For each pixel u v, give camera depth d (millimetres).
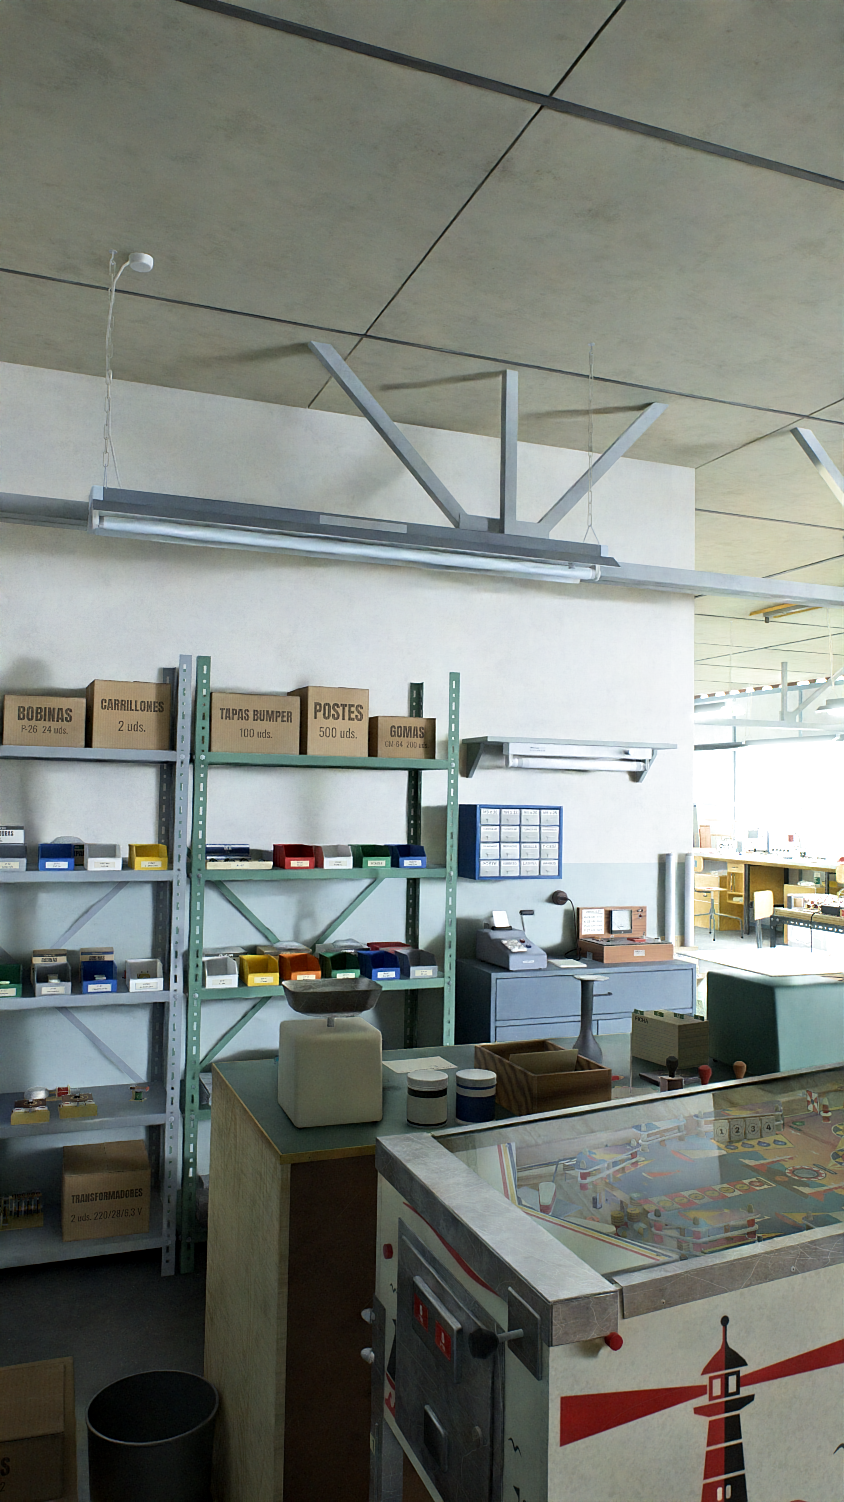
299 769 3910
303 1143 1830
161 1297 3145
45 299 3127
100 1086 3597
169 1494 1969
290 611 3922
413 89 2171
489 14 1962
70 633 3637
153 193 2564
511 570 3218
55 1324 2975
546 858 4083
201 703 3398
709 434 4171
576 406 3900
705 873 13006
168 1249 3478
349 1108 1931
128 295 3093
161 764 3725
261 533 2940
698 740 14205
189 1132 3330
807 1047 2280
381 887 4006
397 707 4059
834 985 2334
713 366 3524
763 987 2300
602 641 4400
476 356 3465
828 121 2252
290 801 3893
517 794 4229
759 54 2055
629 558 4464
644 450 4374
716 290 3002
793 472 4628
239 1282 2028
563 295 3048
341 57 2081
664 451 4382
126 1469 1953
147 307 3167
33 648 3591
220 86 2172
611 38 2019
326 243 2781
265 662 3880
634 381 3662
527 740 3987
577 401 3851
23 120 2294
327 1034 1943
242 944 3807
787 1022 2271
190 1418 2175
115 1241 3250
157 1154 3666
